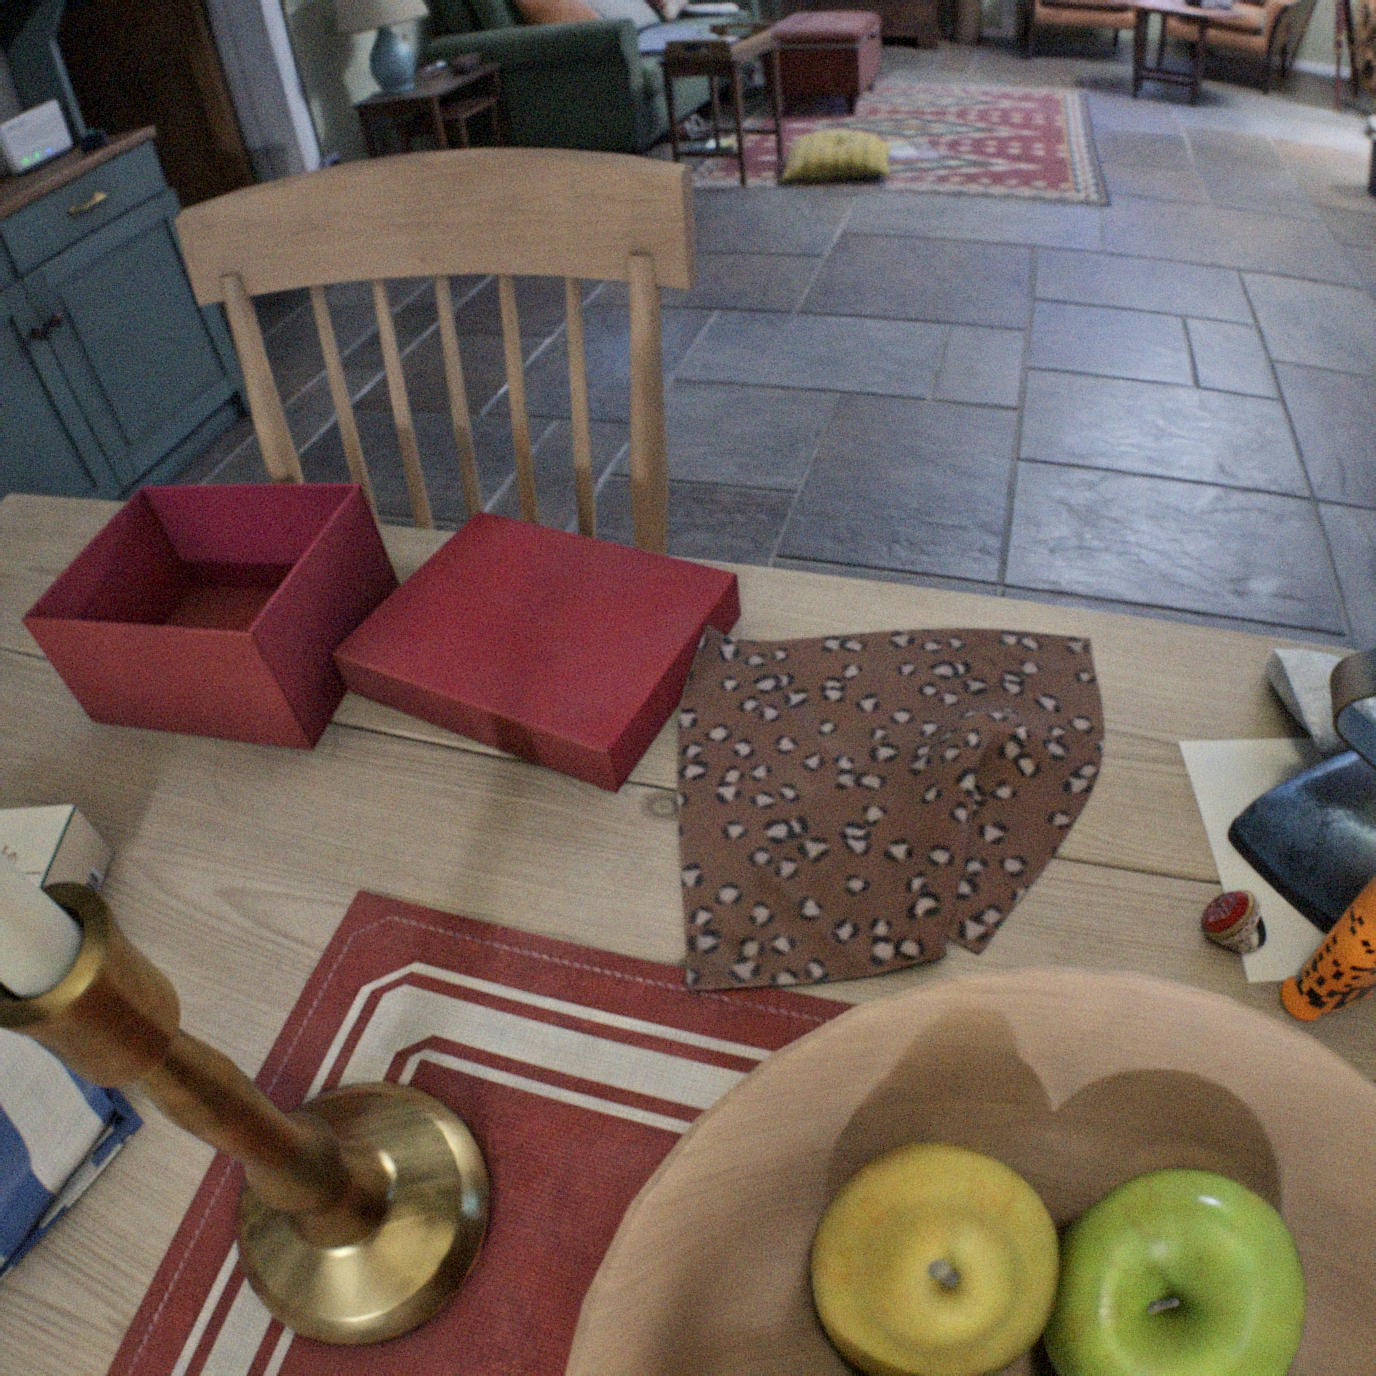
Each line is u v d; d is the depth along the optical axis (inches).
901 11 199.85
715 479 77.60
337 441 88.86
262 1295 11.10
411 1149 12.20
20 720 20.32
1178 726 17.29
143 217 75.55
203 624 21.92
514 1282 11.49
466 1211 11.81
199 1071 8.49
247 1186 12.05
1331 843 13.50
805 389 87.13
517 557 20.73
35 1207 11.54
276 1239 11.29
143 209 75.30
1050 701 17.97
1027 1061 10.94
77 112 73.64
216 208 27.01
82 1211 12.23
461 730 18.55
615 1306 8.50
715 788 17.24
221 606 22.35
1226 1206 8.33
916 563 67.93
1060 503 71.67
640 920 15.49
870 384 86.71
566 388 91.28
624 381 91.14
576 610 19.29
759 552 70.32
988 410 82.04
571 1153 12.74
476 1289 11.44
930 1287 7.29
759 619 20.39
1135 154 136.42
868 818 16.47
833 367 89.59
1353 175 130.86
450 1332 11.03
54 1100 13.03
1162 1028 10.26
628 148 135.21
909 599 20.43
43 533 26.33
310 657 18.48
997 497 72.79
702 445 81.48
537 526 21.48
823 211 121.72
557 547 20.85
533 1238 11.91
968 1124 11.21
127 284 75.90
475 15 132.61
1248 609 61.77
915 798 16.41
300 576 17.93
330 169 26.45
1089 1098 10.99
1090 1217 9.10
